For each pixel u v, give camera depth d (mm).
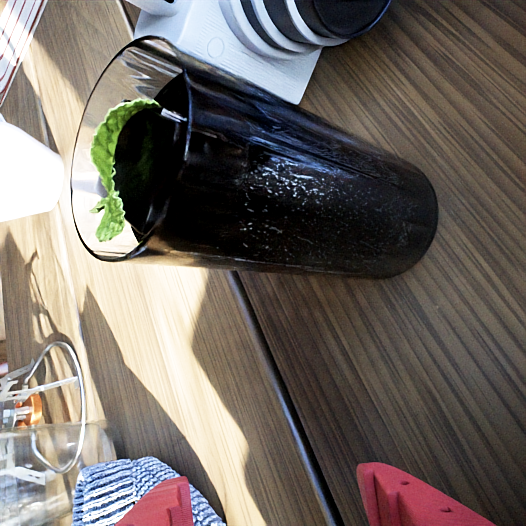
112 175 121
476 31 188
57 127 551
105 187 124
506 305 166
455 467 171
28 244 571
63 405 431
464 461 169
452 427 174
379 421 196
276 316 248
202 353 290
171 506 77
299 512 220
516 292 164
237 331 269
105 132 112
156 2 191
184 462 288
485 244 174
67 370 435
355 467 201
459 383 174
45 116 591
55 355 461
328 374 218
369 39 228
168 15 201
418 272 192
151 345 335
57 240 501
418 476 181
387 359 197
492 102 180
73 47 548
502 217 171
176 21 198
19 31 732
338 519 210
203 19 196
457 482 170
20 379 526
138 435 331
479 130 182
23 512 466
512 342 163
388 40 219
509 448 159
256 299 261
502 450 161
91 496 257
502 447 161
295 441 228
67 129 525
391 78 215
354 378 208
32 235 564
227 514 255
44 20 655
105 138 114
